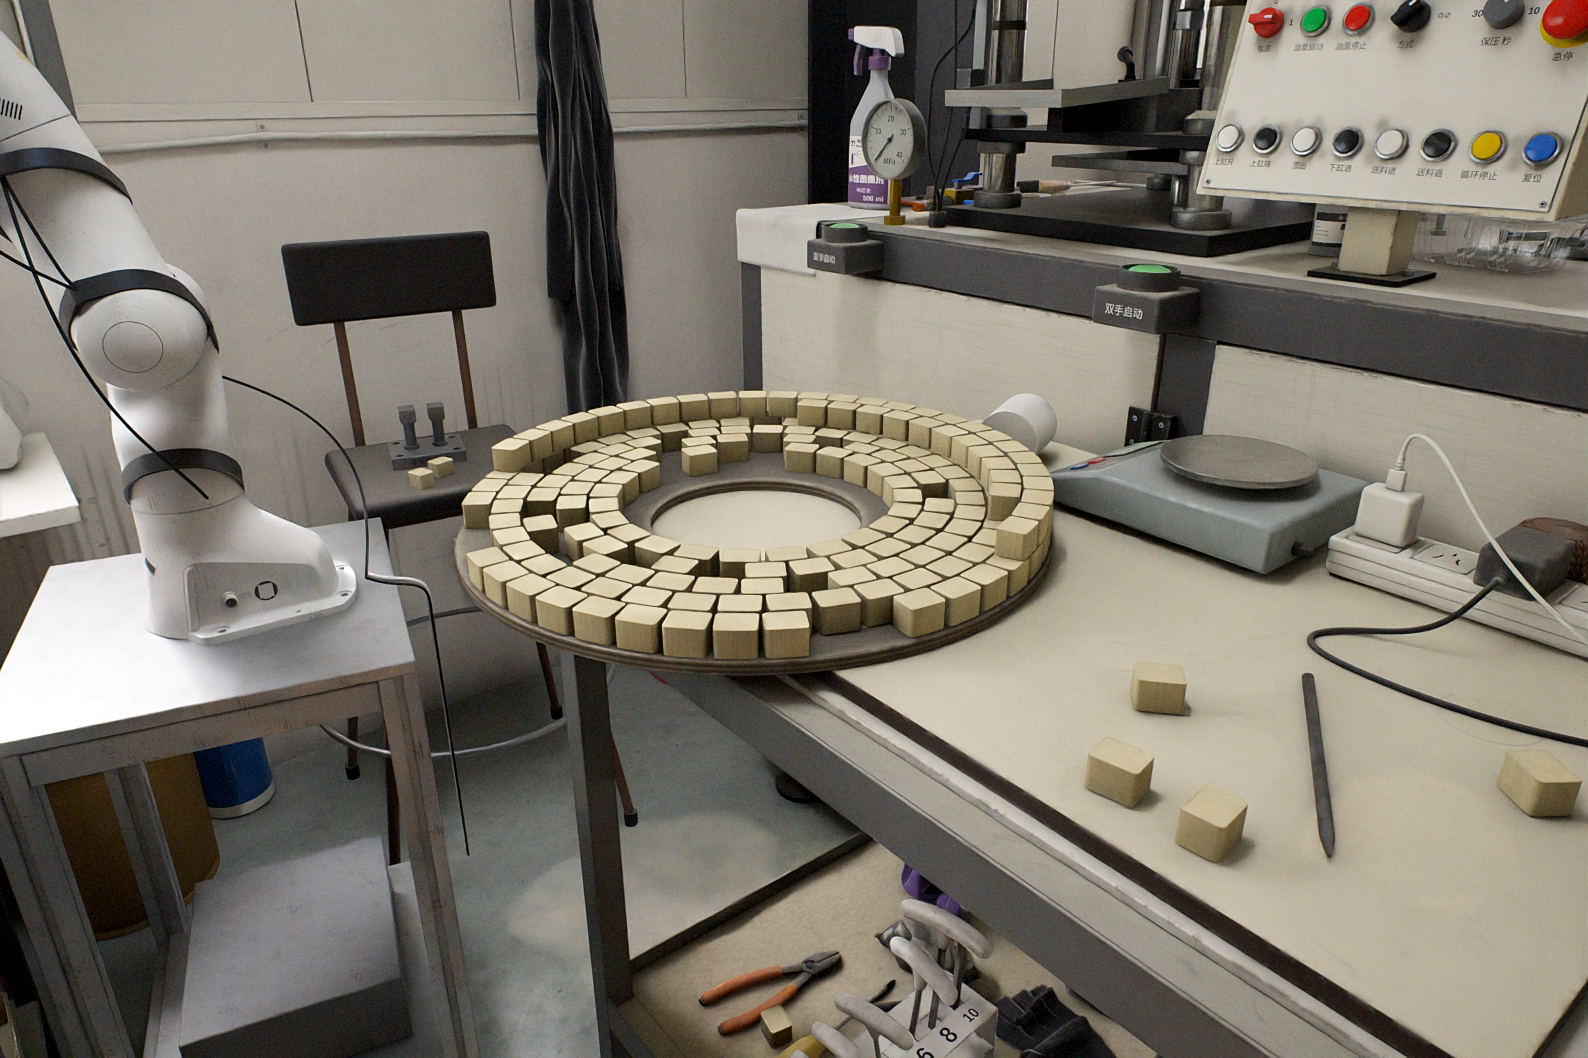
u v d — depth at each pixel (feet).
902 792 2.177
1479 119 3.052
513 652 7.984
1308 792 2.047
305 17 5.884
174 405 3.659
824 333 5.172
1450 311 3.005
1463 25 3.080
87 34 5.310
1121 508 3.204
